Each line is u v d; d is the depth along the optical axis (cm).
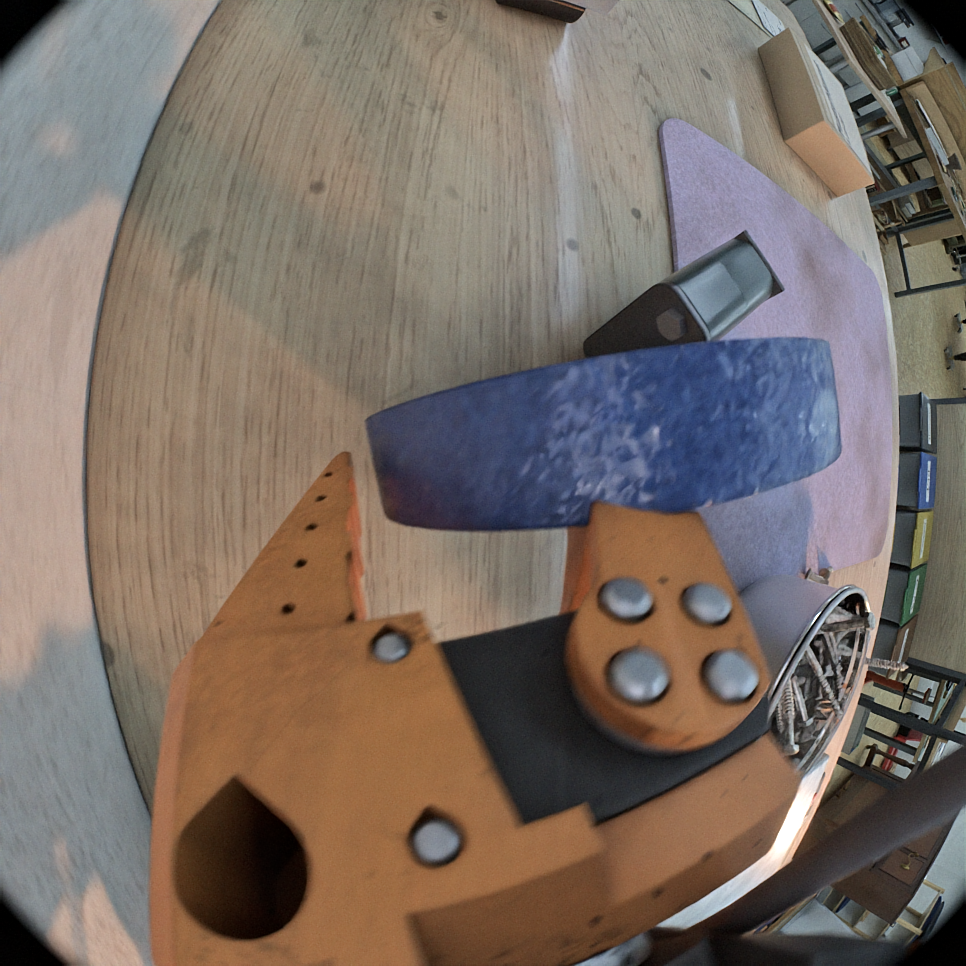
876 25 132.2
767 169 25.3
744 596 22.0
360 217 15.2
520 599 18.7
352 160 14.9
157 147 11.7
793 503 25.8
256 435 14.5
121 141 9.8
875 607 36.1
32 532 8.9
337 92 14.2
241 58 12.2
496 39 16.6
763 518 24.4
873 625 19.3
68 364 10.5
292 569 6.0
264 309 14.3
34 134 5.3
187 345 13.3
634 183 20.1
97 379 12.0
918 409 123.3
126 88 8.4
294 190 14.2
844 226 30.9
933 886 175.2
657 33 21.0
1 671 6.5
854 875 162.6
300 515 7.4
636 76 20.2
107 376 12.2
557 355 18.7
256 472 14.6
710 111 22.8
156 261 12.5
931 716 138.0
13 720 6.4
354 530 8.0
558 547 19.3
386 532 16.5
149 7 6.8
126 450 12.7
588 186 19.0
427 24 15.2
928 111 102.7
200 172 12.6
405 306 16.2
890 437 34.0
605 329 16.8
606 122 19.3
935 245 339.7
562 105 18.3
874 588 35.3
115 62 7.0
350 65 14.2
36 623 8.6
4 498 7.5
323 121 14.2
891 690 213.4
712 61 23.4
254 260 13.9
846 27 85.0
